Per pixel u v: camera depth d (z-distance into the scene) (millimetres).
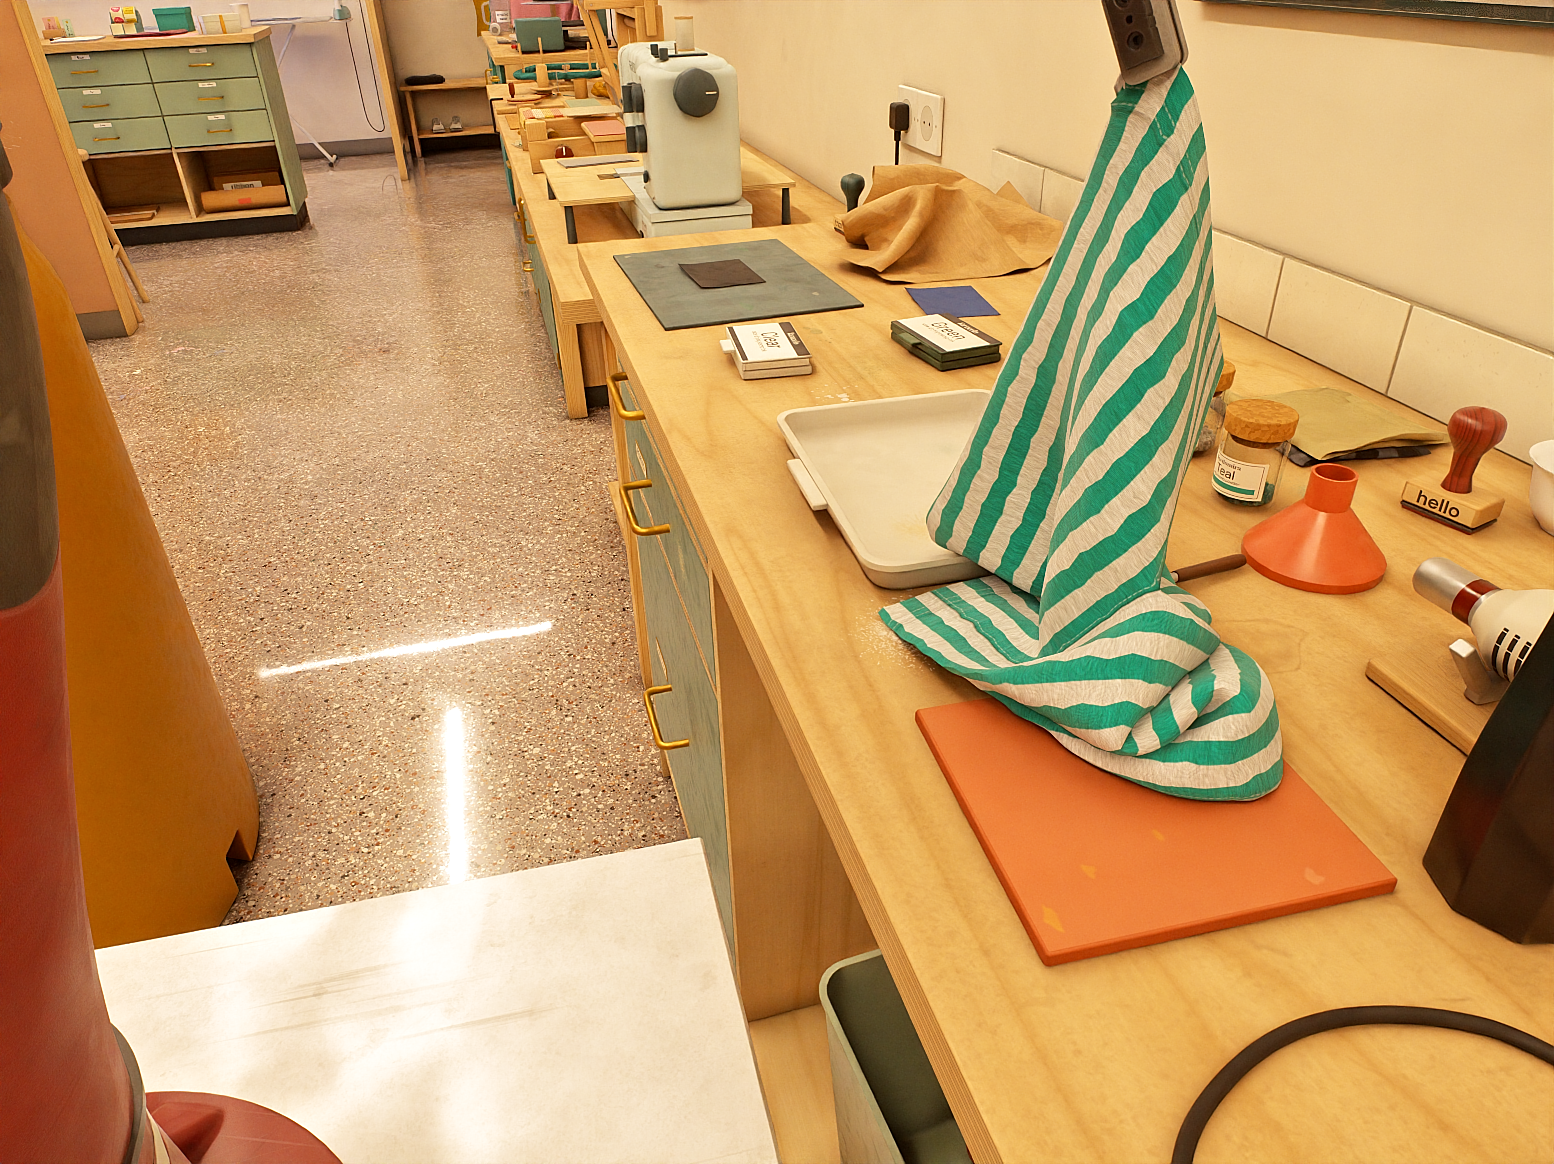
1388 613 581
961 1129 364
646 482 1262
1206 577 618
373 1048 387
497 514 2655
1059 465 526
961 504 568
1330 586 596
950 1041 363
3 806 179
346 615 2269
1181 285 433
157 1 6659
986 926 405
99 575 1292
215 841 1540
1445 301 786
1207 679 445
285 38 6946
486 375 3516
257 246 5158
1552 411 709
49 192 3693
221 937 433
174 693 1453
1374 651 551
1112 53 1137
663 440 829
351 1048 388
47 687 191
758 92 2527
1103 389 446
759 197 2123
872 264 1159
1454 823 401
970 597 587
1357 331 862
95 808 1302
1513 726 370
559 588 2343
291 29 6745
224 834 1568
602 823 1715
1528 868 375
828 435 793
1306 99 884
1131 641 449
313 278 4620
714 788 1154
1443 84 756
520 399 3322
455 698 2010
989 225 1184
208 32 4902
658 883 453
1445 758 479
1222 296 1017
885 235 1228
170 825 1432
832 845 1144
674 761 1562
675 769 1567
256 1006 404
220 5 6759
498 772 1827
